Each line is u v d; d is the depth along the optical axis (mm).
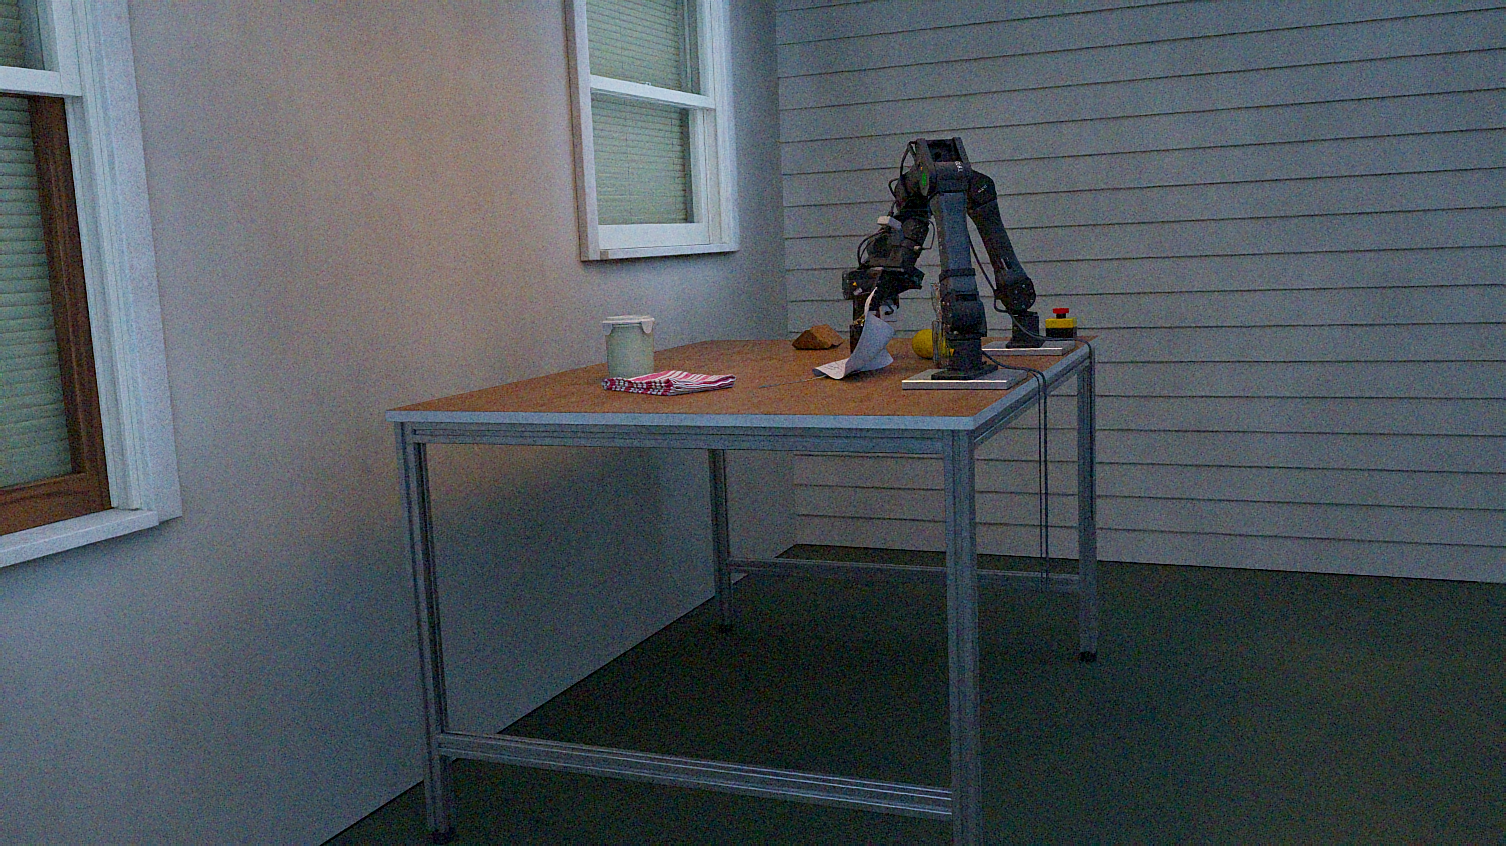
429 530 2494
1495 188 3853
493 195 3078
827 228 4686
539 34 3249
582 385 2723
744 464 4455
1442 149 3893
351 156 2625
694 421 2205
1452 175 3895
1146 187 4243
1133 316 4313
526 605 3234
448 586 2941
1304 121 4028
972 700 2102
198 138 2267
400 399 2777
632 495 3727
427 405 2491
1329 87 3986
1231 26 4067
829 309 4732
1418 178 3931
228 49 2326
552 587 3343
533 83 3227
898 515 4739
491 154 3068
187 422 2254
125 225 2097
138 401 2135
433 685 2512
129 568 2148
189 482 2260
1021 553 4578
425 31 2836
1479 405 3956
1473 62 3830
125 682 2144
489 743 2479
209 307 2295
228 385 2338
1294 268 4101
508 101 3129
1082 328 4390
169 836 2232
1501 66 3803
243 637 2379
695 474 4104
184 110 2238
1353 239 4021
